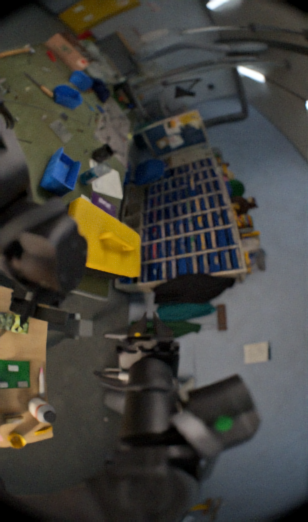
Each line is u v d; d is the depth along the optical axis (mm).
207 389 120
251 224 1806
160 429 91
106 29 1393
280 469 558
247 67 1813
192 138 2235
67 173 669
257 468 730
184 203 2078
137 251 797
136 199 2737
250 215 1855
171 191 2217
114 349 1873
